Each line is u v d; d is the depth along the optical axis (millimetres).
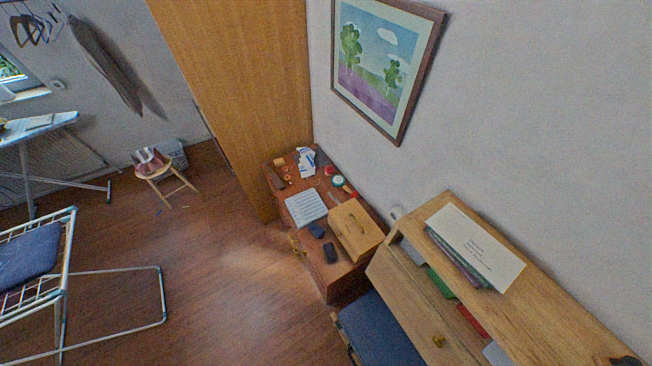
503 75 445
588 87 350
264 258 1903
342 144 1235
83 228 2068
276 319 1621
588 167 389
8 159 1892
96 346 1506
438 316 615
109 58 1773
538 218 499
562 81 374
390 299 874
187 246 1966
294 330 1579
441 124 623
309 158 1450
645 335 411
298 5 954
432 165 716
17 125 1661
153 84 2148
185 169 2542
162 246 1964
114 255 1909
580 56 343
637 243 372
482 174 576
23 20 1319
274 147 1470
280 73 1130
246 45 959
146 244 1974
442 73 557
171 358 1472
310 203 1234
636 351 434
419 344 802
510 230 571
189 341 1532
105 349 1497
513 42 409
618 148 348
